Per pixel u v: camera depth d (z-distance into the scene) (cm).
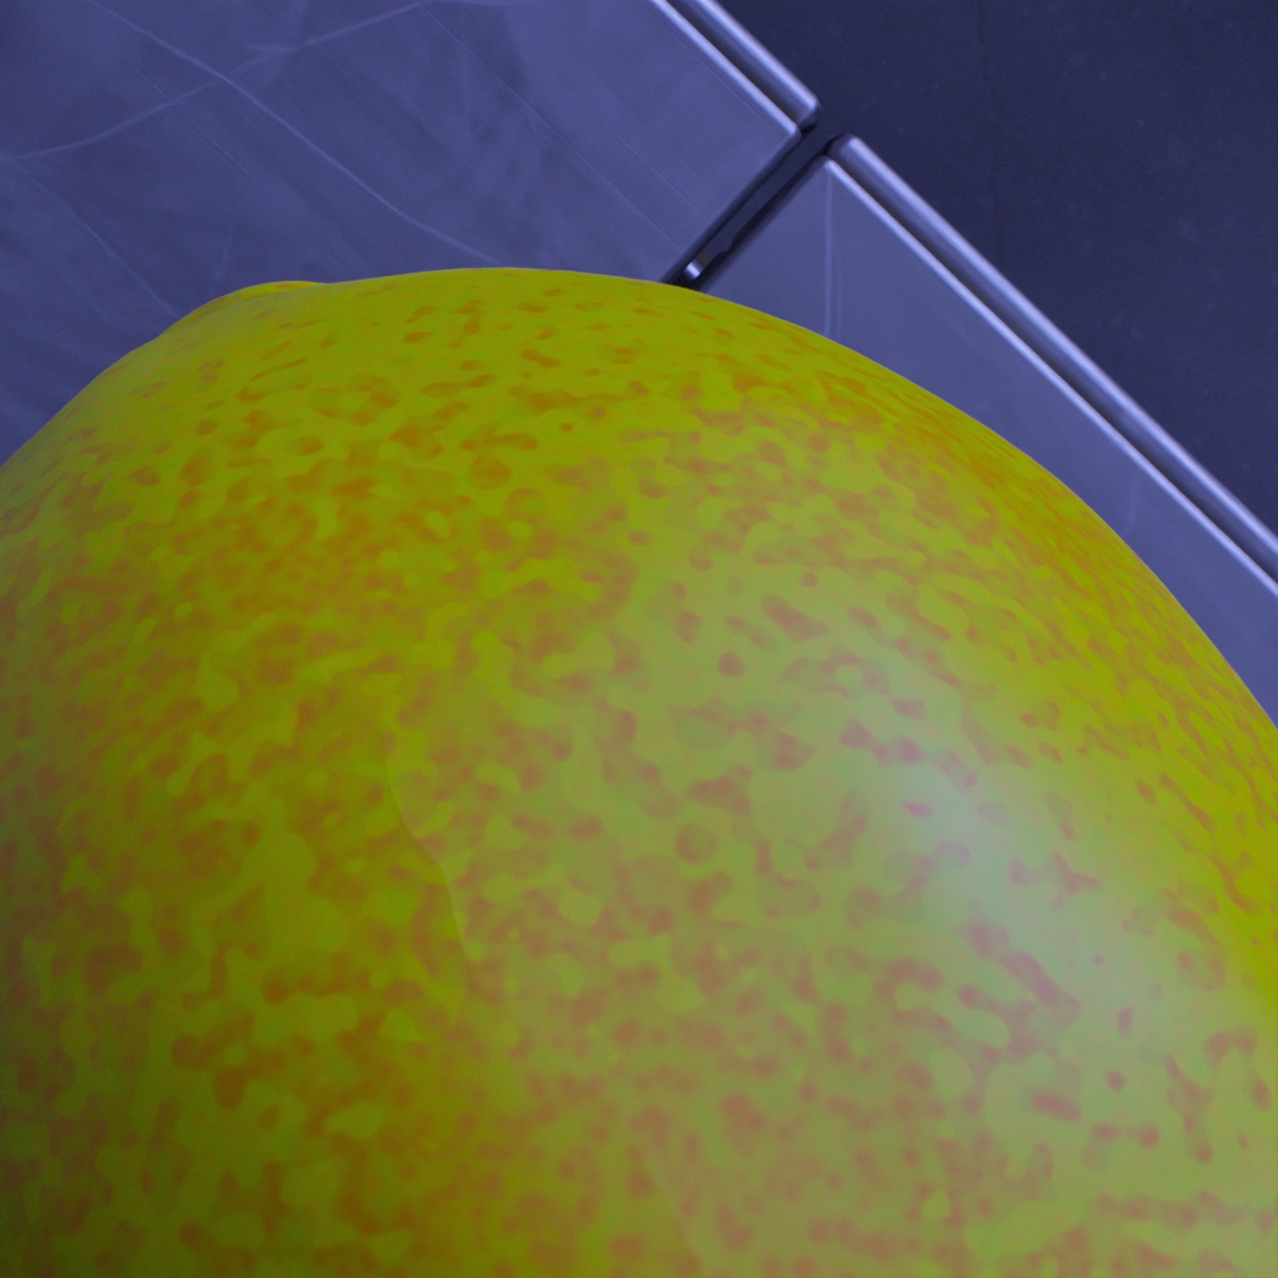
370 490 11.3
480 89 23.5
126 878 10.6
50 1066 10.5
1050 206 131.1
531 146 23.6
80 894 10.6
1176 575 24.2
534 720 10.5
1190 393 131.9
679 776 10.5
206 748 10.7
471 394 11.7
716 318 12.6
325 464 11.5
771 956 10.2
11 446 23.2
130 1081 10.3
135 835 10.6
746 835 10.4
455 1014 10.0
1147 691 11.8
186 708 10.8
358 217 23.5
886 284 23.9
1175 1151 10.3
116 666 11.0
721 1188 9.8
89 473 12.0
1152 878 10.9
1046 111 131.0
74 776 10.8
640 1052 10.0
